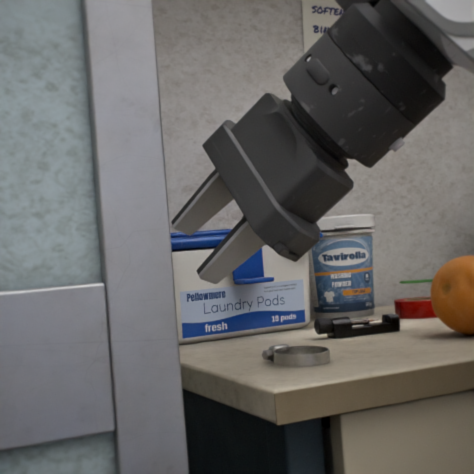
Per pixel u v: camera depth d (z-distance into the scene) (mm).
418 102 473
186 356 652
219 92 946
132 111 440
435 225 1074
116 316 430
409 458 514
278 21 987
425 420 521
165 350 441
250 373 532
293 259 508
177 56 926
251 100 964
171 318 443
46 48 430
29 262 419
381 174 1041
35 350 410
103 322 426
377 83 463
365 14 469
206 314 747
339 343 658
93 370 423
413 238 1057
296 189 491
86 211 434
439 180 1082
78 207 432
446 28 418
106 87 435
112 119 435
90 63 432
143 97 444
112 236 431
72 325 419
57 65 432
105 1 437
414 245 1057
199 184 928
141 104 443
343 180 504
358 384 485
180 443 441
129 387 431
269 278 745
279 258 789
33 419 408
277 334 768
